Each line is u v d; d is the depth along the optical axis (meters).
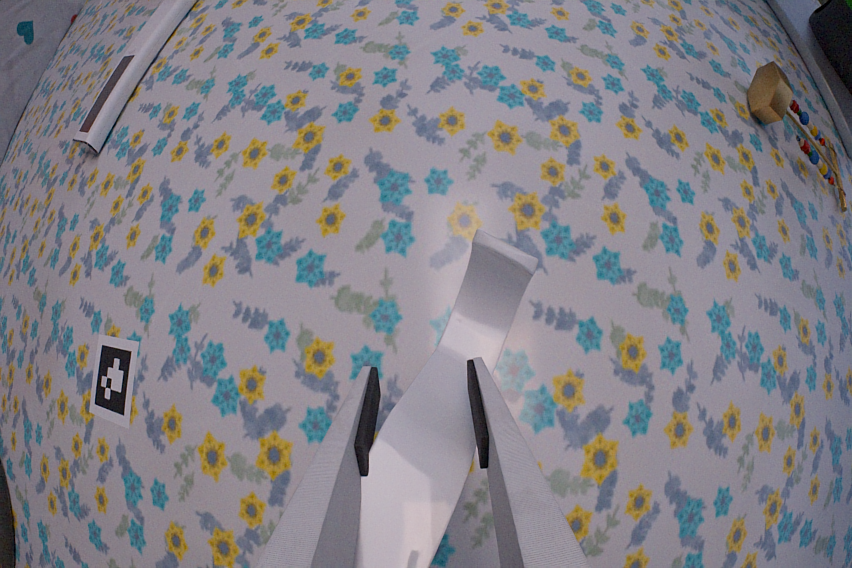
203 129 0.203
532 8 0.213
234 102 0.207
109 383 0.157
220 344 0.160
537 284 0.157
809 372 0.126
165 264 0.176
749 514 0.112
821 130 0.174
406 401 0.102
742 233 0.155
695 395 0.134
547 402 0.142
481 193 0.172
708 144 0.173
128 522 0.134
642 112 0.181
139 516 0.135
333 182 0.180
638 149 0.174
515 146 0.178
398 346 0.154
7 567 0.107
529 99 0.187
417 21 0.214
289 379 0.153
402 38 0.209
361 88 0.198
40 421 0.153
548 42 0.201
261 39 0.225
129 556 0.128
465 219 0.168
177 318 0.166
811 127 0.161
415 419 0.095
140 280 0.175
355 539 0.071
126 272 0.178
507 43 0.202
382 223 0.171
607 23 0.207
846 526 0.089
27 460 0.144
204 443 0.146
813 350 0.129
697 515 0.118
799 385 0.125
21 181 0.232
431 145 0.182
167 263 0.176
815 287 0.139
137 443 0.147
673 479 0.125
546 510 0.051
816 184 0.159
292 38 0.220
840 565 0.081
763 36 0.208
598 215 0.164
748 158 0.169
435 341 0.153
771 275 0.146
